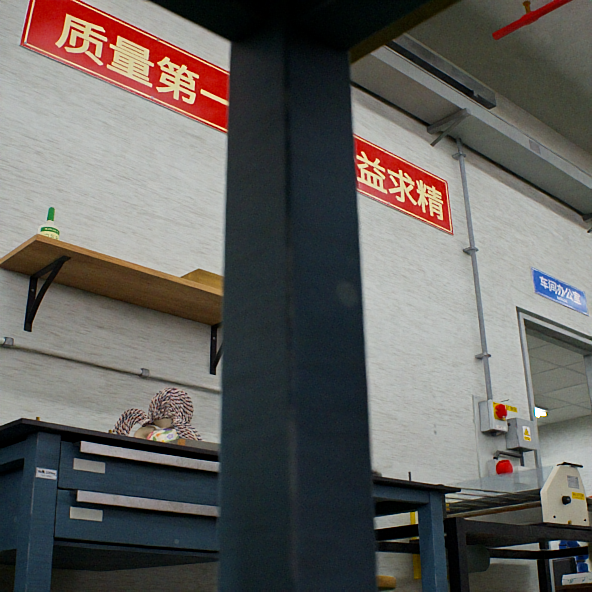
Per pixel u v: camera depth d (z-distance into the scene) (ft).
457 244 13.720
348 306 1.362
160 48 10.536
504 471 12.034
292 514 1.144
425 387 11.908
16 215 8.368
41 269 8.093
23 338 7.981
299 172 1.391
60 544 5.246
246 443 1.253
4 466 5.707
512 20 14.649
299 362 1.245
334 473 1.218
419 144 13.970
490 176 15.265
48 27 9.400
